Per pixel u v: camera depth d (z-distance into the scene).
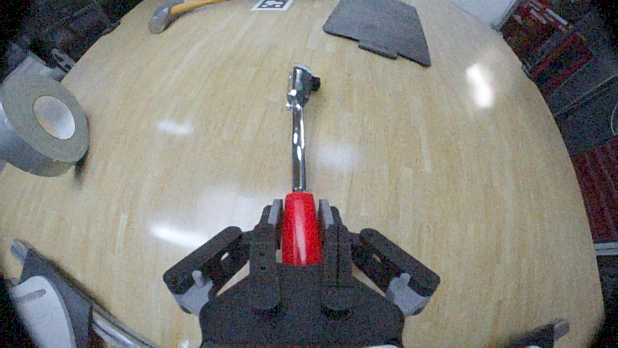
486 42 0.414
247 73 0.233
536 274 0.153
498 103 0.276
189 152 0.189
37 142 0.082
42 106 0.101
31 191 0.130
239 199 0.177
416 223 0.180
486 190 0.200
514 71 0.377
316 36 0.273
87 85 0.228
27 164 0.077
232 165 0.188
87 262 0.121
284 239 0.145
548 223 0.187
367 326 0.058
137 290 0.127
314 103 0.221
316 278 0.084
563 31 0.490
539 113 0.314
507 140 0.240
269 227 0.119
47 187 0.140
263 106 0.215
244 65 0.239
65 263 0.111
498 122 0.253
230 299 0.067
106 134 0.188
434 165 0.205
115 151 0.181
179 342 0.114
